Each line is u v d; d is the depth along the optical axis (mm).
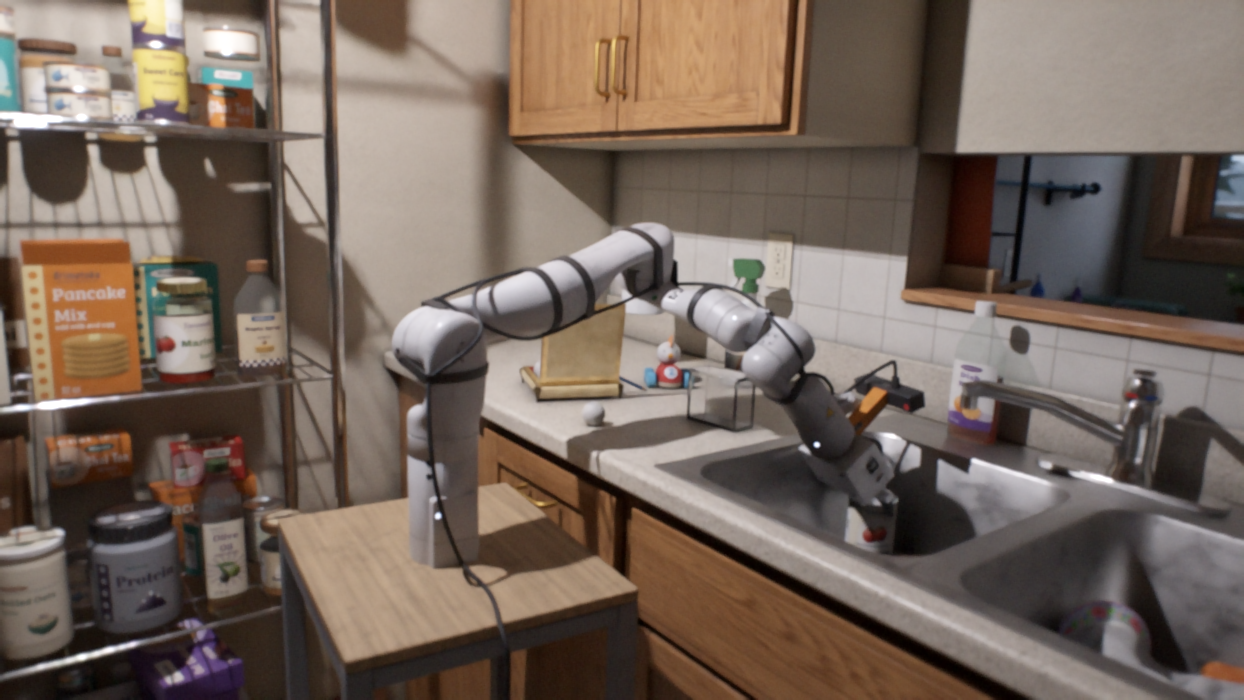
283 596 1235
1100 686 687
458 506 1092
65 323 1239
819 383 1199
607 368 1527
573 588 1053
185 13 1561
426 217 1917
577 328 1478
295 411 1817
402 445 1960
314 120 1734
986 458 1274
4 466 1435
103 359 1277
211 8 1585
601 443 1288
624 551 1266
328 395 1854
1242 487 1111
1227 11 1094
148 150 1565
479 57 1925
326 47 1355
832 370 1657
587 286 1222
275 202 1691
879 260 1561
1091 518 1059
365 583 1044
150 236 1592
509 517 1267
